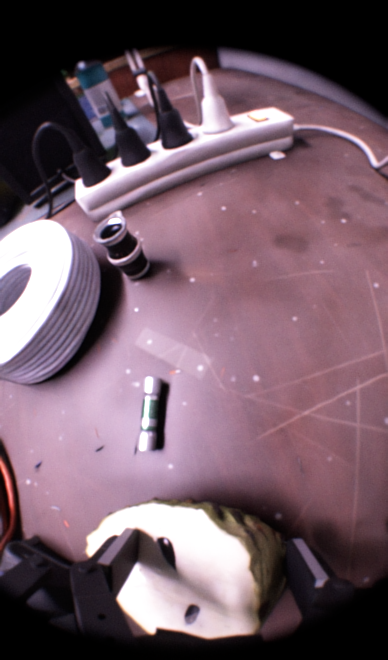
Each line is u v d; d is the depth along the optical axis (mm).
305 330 163
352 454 128
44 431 191
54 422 191
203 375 172
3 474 187
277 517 128
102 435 176
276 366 160
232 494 140
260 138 219
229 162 242
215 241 211
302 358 157
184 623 77
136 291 214
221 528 89
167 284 208
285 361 160
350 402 139
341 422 137
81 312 189
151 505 109
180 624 77
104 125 397
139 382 183
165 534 100
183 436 161
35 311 165
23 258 205
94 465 169
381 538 103
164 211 245
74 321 185
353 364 146
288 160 231
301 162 225
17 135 229
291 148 238
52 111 226
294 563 81
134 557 96
